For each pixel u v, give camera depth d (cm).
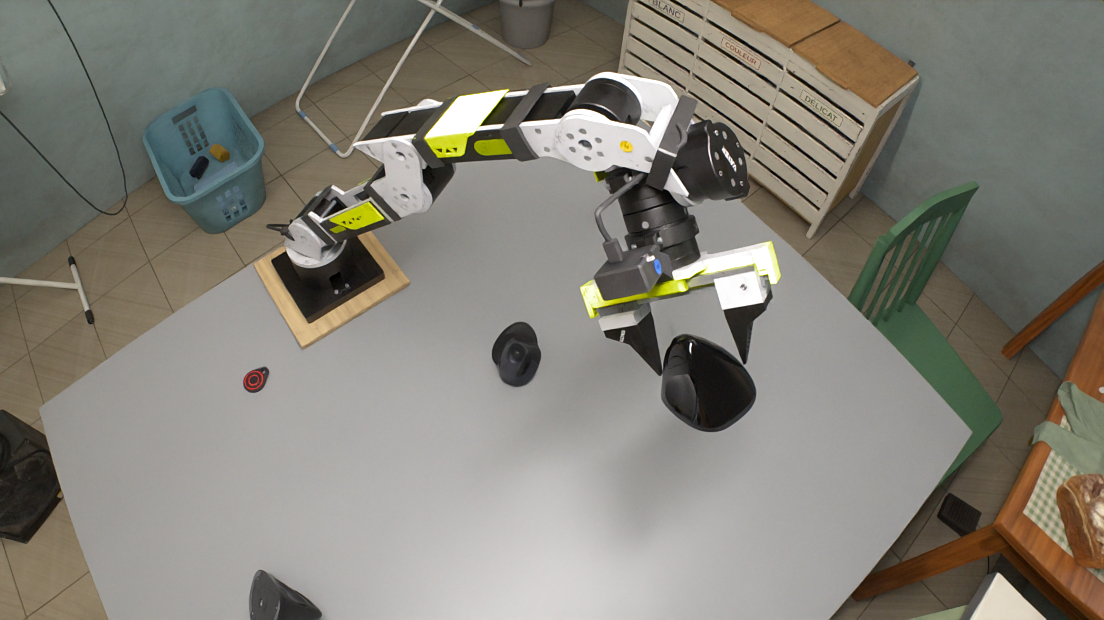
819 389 92.2
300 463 83.3
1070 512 87.7
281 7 214.0
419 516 80.6
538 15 252.1
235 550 76.3
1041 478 94.6
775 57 182.7
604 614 75.0
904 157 206.5
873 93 164.7
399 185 65.1
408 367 91.6
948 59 167.8
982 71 160.2
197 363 90.2
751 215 109.5
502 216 106.7
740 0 186.1
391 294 97.3
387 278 98.1
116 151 202.5
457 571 77.1
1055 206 163.4
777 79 187.7
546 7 250.5
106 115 188.8
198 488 80.2
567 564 78.2
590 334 95.6
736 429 88.5
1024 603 69.5
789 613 74.9
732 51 195.0
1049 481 94.3
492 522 80.7
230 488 80.7
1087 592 83.8
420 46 268.4
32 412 169.9
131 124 200.1
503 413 88.6
